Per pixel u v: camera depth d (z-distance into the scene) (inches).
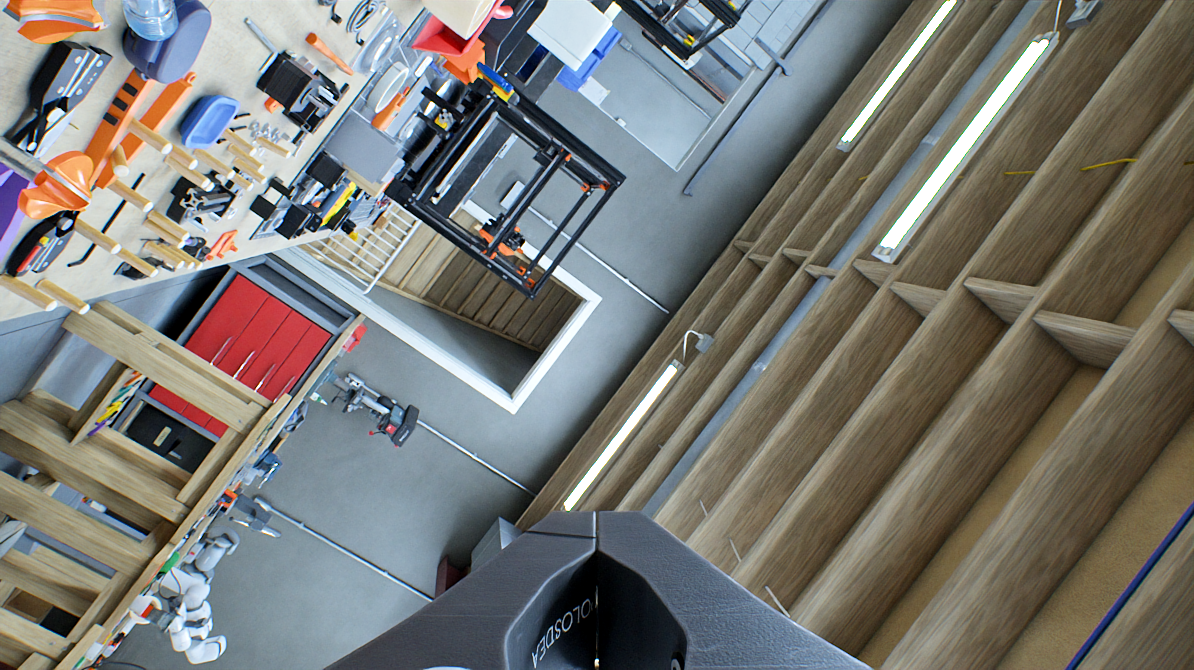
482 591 4.20
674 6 103.83
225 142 29.00
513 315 304.00
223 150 29.41
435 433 197.04
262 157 34.84
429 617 3.87
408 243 234.27
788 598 106.86
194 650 135.93
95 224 23.45
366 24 34.37
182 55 18.41
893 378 104.49
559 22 73.37
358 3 32.06
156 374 113.39
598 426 198.03
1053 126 121.23
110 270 27.23
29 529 125.36
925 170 135.32
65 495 134.99
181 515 117.33
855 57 204.63
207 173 29.55
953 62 167.43
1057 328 86.09
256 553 193.50
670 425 167.68
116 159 20.10
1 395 107.69
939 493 90.17
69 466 119.58
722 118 199.87
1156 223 90.27
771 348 143.16
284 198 44.12
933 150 135.48
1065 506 74.49
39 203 15.03
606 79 257.70
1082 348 86.43
